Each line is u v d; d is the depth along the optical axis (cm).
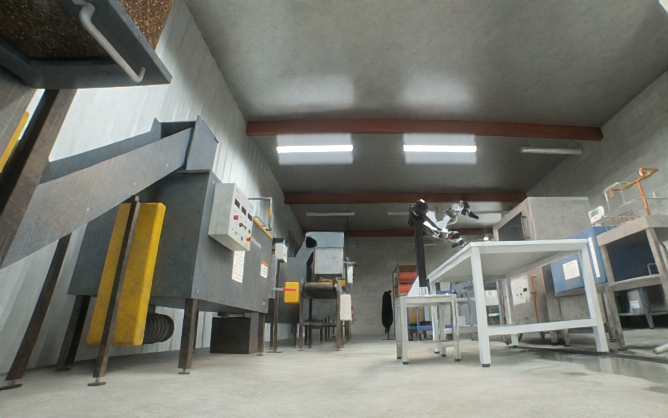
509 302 298.3
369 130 521.6
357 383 138.3
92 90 201.0
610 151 522.2
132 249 159.1
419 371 170.8
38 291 164.3
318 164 673.0
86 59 77.6
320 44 380.7
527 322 304.0
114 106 222.0
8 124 78.4
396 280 870.0
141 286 152.4
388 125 526.1
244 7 325.1
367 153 635.7
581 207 305.6
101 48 75.5
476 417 76.9
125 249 134.0
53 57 77.5
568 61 400.2
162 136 214.9
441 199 819.9
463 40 375.6
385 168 696.3
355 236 1102.0
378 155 643.8
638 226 174.8
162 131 214.6
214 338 292.5
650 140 439.8
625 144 487.6
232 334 294.6
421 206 248.7
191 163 198.4
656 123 428.9
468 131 527.0
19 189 79.3
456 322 216.0
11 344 151.6
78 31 70.7
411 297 222.1
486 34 365.5
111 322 122.8
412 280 797.2
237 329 296.5
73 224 110.5
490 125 533.2
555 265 262.7
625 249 210.2
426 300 221.6
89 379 126.1
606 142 531.0
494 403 89.5
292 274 441.1
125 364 175.3
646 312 370.8
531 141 594.1
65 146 181.6
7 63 76.0
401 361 227.9
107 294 150.2
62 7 65.4
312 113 511.9
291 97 473.0
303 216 972.8
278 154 629.4
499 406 85.6
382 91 466.6
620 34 356.4
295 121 525.0
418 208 248.2
